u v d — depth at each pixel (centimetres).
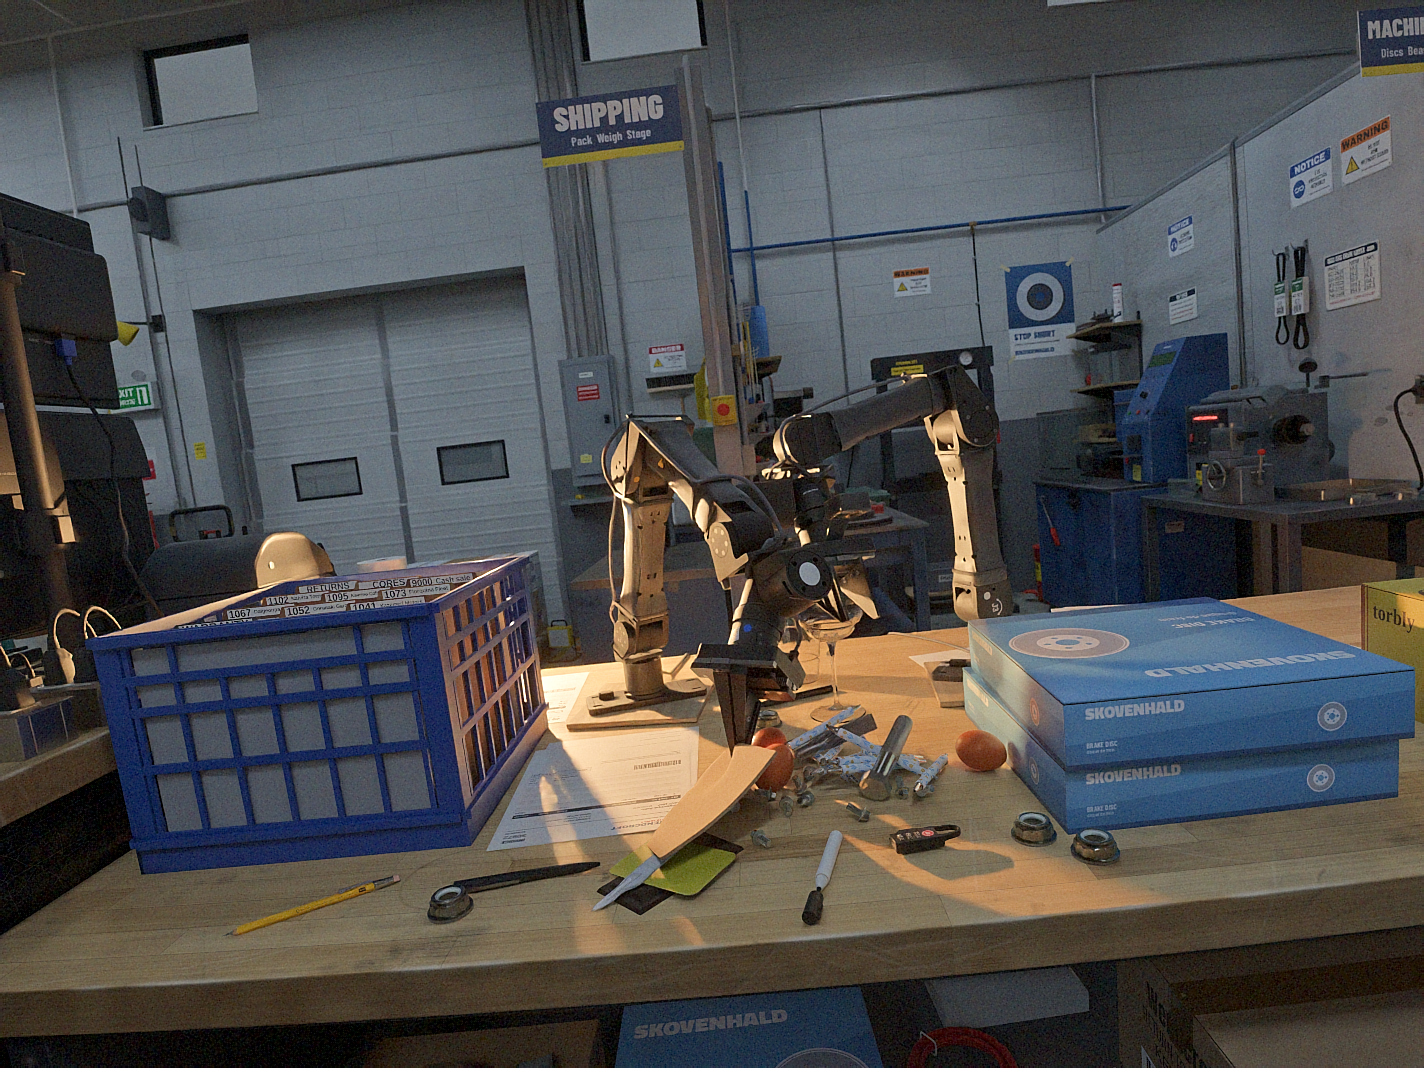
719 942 60.8
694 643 282.9
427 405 563.8
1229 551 369.7
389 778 81.3
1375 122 278.2
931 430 112.2
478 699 97.9
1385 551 291.7
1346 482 302.7
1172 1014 79.1
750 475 298.7
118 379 532.4
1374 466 298.9
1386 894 58.5
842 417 100.9
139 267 499.5
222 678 79.4
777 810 82.2
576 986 61.1
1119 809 70.3
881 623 297.1
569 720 119.5
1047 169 505.9
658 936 62.4
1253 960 81.4
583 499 520.8
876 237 513.9
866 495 93.7
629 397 528.7
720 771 87.8
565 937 63.6
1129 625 90.3
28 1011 62.8
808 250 516.0
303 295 529.9
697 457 100.0
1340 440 315.4
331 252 524.0
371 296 558.5
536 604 508.8
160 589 122.6
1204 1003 76.2
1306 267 323.5
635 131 239.0
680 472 97.8
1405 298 275.4
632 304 523.1
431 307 558.0
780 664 82.6
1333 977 77.4
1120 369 498.4
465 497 565.3
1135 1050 89.2
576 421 522.0
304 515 570.0
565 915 66.8
